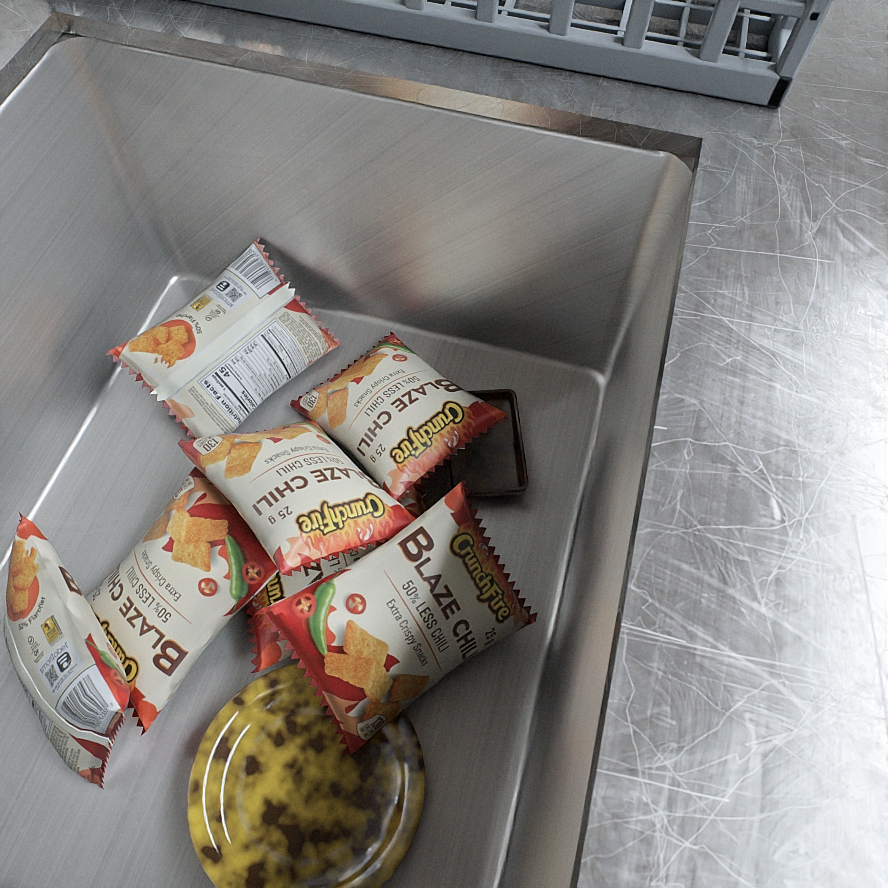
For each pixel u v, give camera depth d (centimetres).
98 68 49.7
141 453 59.6
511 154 46.3
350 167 51.2
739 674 27.5
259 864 44.1
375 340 65.2
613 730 26.5
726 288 36.4
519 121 44.1
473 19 43.2
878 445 32.2
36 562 45.2
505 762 48.8
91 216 55.2
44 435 56.3
